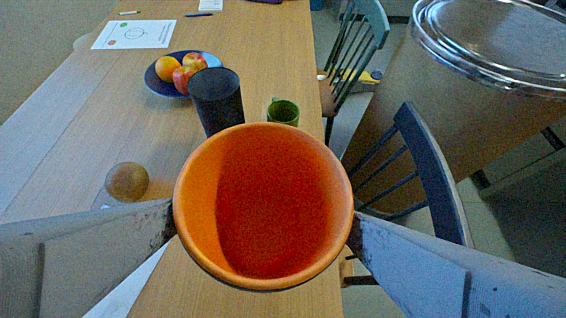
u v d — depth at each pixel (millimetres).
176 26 918
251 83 730
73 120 618
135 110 646
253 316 384
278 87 723
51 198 491
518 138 676
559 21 711
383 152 958
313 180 123
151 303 390
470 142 707
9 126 600
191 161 92
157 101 670
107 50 809
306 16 1001
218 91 497
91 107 648
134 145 577
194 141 590
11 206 478
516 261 1154
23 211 473
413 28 681
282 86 726
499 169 1239
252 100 685
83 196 496
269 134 113
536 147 1067
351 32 2410
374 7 844
